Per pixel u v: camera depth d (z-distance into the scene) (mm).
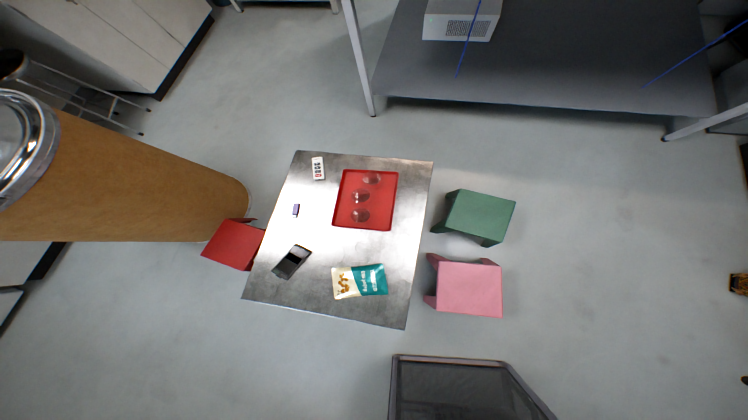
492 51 1391
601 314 1097
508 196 1323
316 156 1028
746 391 960
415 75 1391
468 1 1308
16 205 610
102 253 1468
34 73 1588
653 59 1260
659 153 1314
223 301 1295
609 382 1014
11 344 1338
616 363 1032
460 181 1381
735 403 952
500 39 1415
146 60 1641
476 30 1358
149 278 1382
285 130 1633
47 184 638
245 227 1163
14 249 1274
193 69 1934
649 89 1205
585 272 1160
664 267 1132
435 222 1317
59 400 1216
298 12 2033
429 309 1177
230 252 1128
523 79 1304
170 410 1149
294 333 1205
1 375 1287
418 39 1483
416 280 1228
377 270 818
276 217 953
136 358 1244
